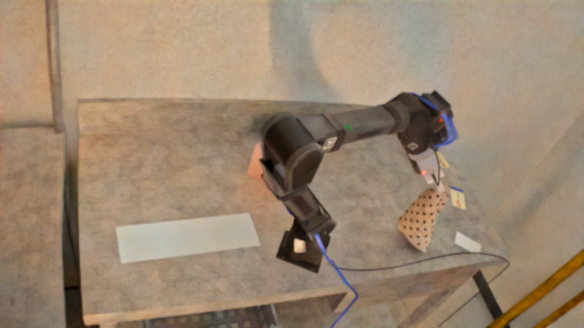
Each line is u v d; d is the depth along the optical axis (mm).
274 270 973
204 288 895
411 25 1101
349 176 1230
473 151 1668
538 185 1921
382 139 1383
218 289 903
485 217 1306
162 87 1034
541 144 1785
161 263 899
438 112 835
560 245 1824
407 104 796
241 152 1164
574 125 1717
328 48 1091
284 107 1186
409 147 893
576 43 1323
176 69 1006
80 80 939
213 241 969
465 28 1155
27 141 915
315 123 674
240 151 1165
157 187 1013
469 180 1837
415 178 1314
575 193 1740
